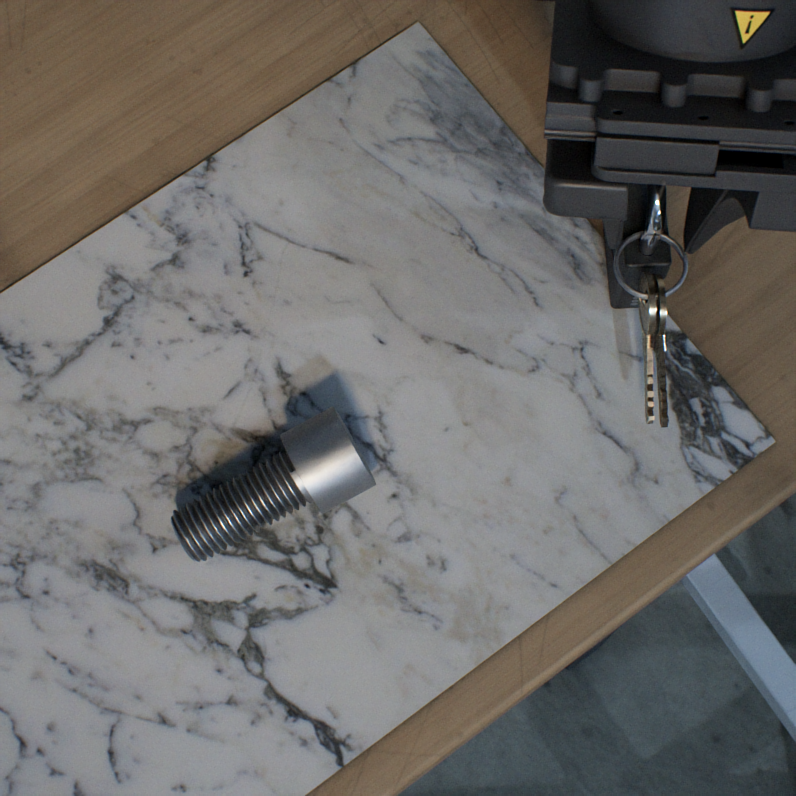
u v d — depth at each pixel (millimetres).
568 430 488
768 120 332
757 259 508
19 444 489
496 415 490
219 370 496
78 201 519
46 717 461
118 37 539
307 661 465
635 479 482
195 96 531
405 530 478
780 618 1263
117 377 496
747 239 510
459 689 463
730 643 1138
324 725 459
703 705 1241
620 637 1261
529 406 490
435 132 523
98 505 482
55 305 505
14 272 511
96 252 511
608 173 341
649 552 476
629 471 483
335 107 527
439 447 487
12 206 519
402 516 479
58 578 475
